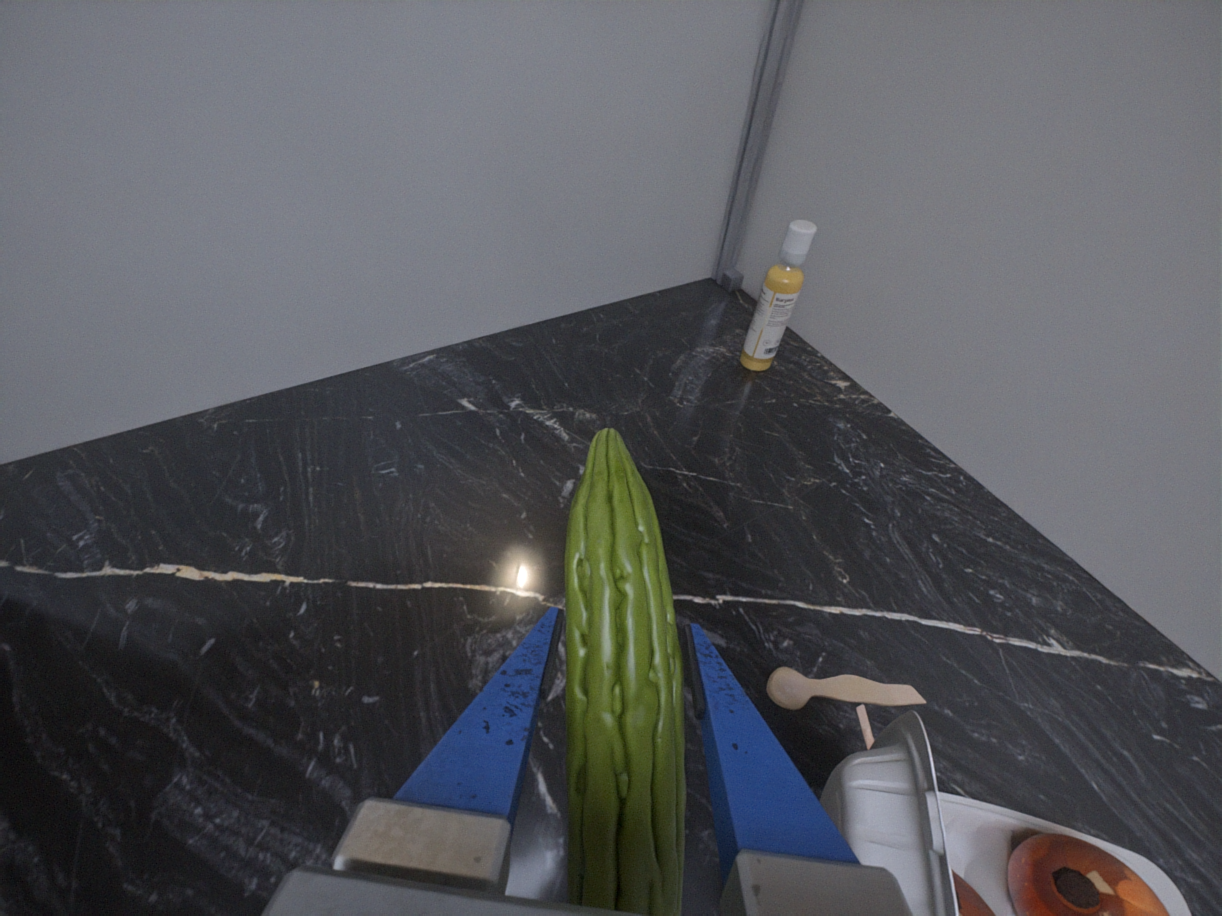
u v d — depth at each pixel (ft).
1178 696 1.323
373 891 0.199
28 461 1.883
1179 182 1.112
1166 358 1.232
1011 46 1.304
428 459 1.889
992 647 1.414
